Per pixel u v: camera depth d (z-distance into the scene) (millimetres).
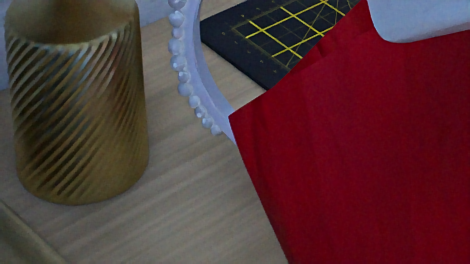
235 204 656
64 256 620
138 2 801
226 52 768
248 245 631
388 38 343
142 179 671
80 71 620
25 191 660
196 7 620
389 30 340
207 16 806
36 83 624
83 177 645
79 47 616
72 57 616
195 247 629
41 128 634
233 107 726
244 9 809
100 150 643
